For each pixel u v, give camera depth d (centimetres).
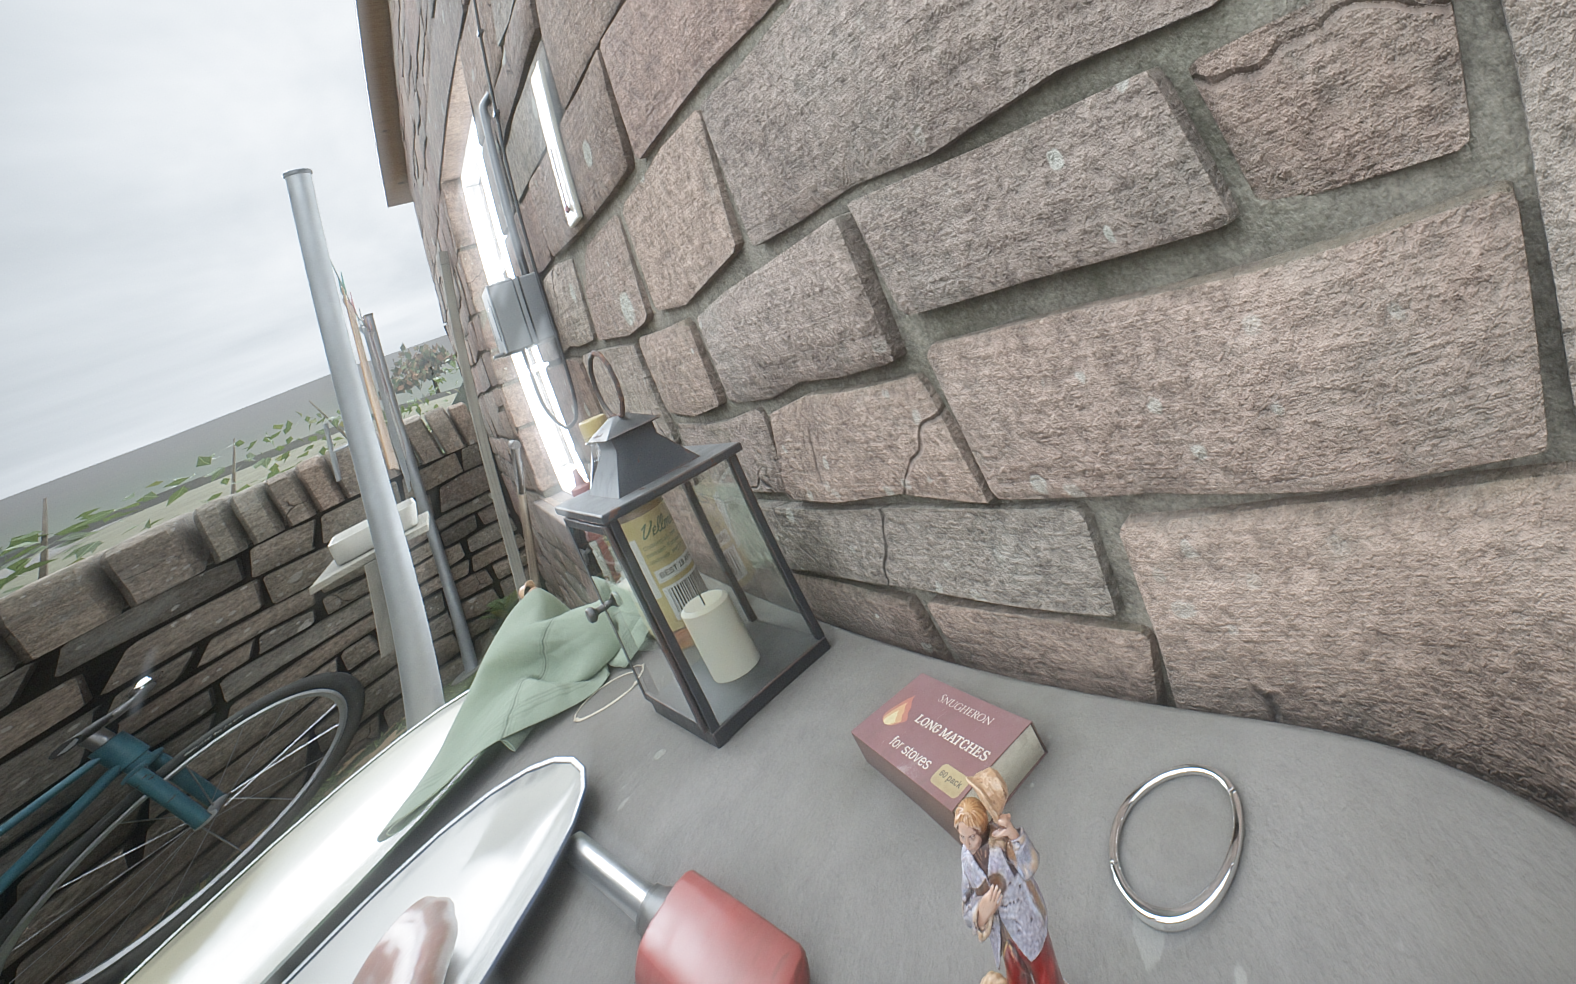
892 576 48.9
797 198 47.5
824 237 44.7
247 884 49.7
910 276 40.6
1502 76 21.3
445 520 264.4
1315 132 25.6
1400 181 24.2
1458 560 22.3
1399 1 22.4
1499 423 21.0
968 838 19.2
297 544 232.5
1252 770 25.0
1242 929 20.4
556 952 31.5
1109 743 30.1
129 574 213.7
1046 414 35.8
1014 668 42.4
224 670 217.8
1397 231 23.2
